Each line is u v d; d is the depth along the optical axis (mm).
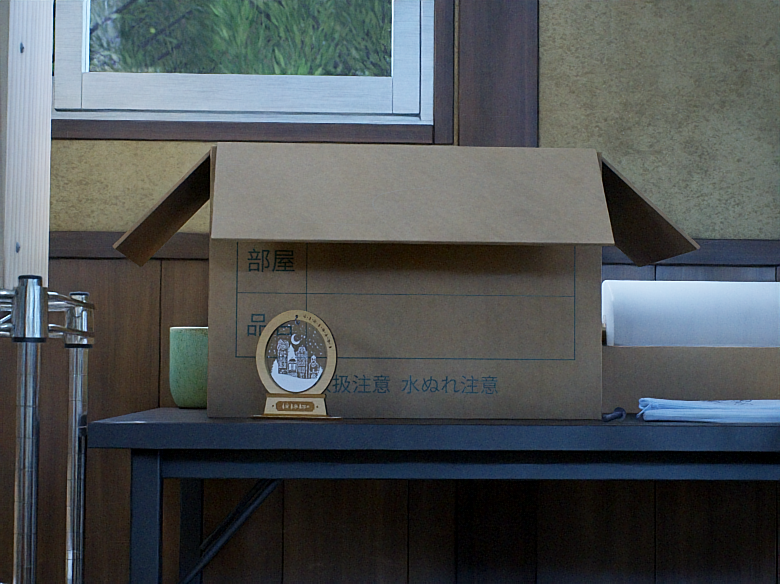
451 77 2071
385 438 1397
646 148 2083
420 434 1399
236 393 1548
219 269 1553
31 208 1483
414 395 1560
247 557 2033
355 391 1556
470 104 2070
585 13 2088
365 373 1557
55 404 2031
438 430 1400
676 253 1670
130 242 1601
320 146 1563
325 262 1560
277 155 1550
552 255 1575
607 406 1847
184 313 2044
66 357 2034
